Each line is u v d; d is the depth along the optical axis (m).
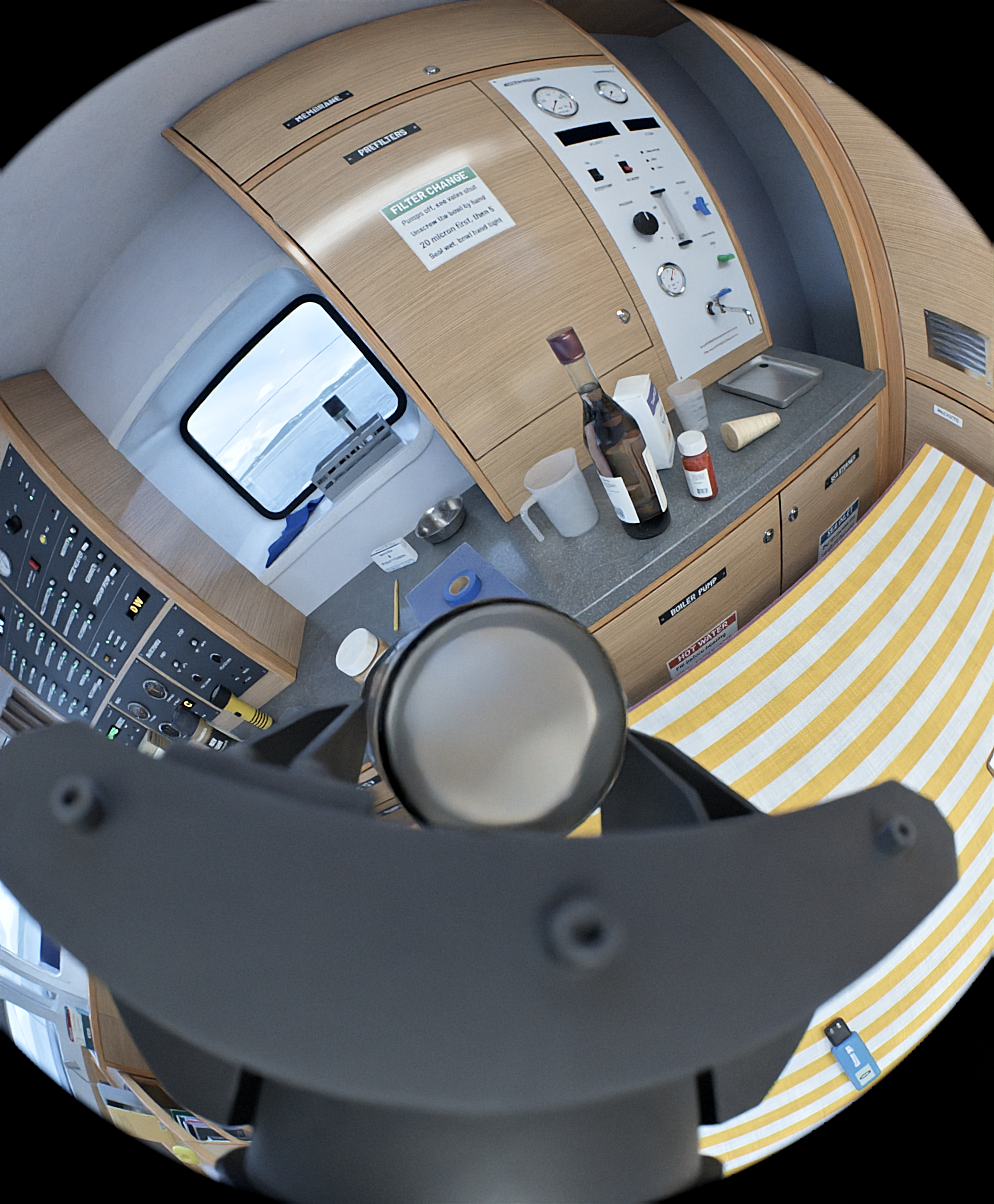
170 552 0.687
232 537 1.006
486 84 0.217
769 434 0.467
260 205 0.316
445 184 0.355
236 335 0.754
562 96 0.234
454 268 0.450
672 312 0.532
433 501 0.941
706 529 0.449
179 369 0.627
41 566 0.505
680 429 0.606
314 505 1.045
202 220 0.405
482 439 0.631
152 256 0.410
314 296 0.858
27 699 0.904
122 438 0.628
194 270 0.475
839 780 0.245
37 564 0.498
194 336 0.561
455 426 0.608
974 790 0.103
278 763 0.074
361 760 0.092
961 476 0.234
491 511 0.801
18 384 0.346
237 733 0.880
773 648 0.379
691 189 0.361
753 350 0.593
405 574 0.847
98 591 0.588
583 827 0.395
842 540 0.376
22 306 0.215
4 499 0.391
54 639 0.605
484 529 0.772
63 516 0.477
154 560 0.636
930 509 0.276
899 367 0.308
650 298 0.513
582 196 0.386
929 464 0.292
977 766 0.112
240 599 0.831
